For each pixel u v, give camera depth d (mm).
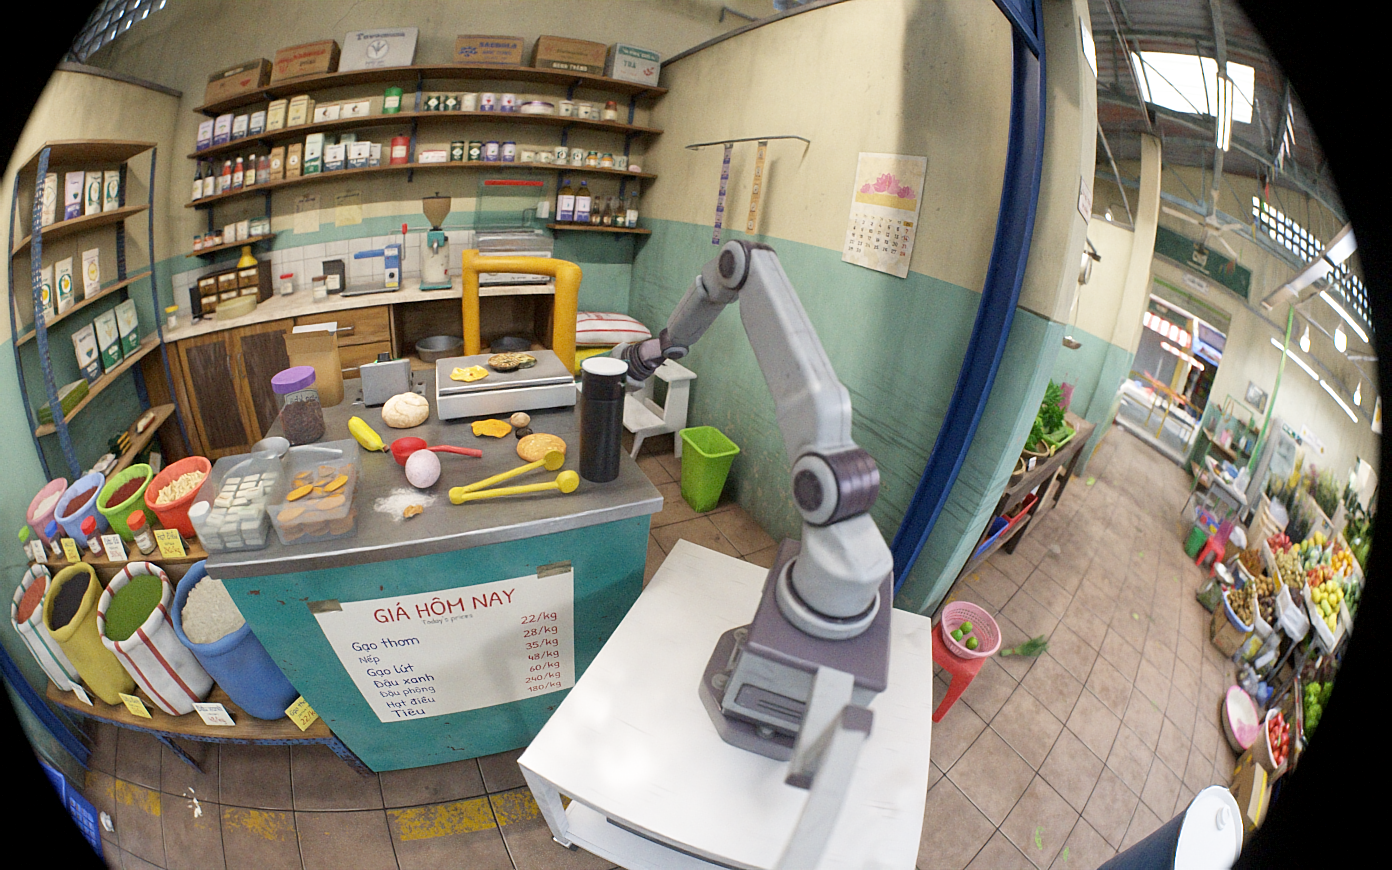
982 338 965
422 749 788
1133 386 10130
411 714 716
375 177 1905
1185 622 1230
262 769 612
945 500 1120
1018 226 801
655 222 2570
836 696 366
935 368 1169
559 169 2280
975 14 675
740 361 2028
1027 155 713
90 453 693
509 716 859
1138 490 2829
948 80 865
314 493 537
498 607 692
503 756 947
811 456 445
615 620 850
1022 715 1061
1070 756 835
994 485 1018
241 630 514
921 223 1113
